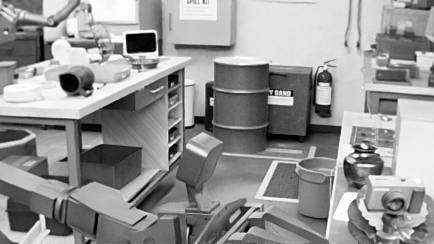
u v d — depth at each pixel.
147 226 0.672
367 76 3.138
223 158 4.818
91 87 2.726
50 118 2.502
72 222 0.703
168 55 5.784
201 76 5.787
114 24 5.627
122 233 0.667
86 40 5.271
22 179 0.727
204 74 5.773
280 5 5.388
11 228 2.881
